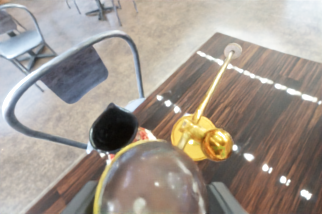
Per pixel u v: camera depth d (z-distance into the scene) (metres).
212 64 0.469
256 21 1.997
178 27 2.179
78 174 0.347
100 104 1.626
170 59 1.844
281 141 0.323
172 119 0.388
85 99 1.695
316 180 0.281
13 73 2.149
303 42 1.683
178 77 0.460
